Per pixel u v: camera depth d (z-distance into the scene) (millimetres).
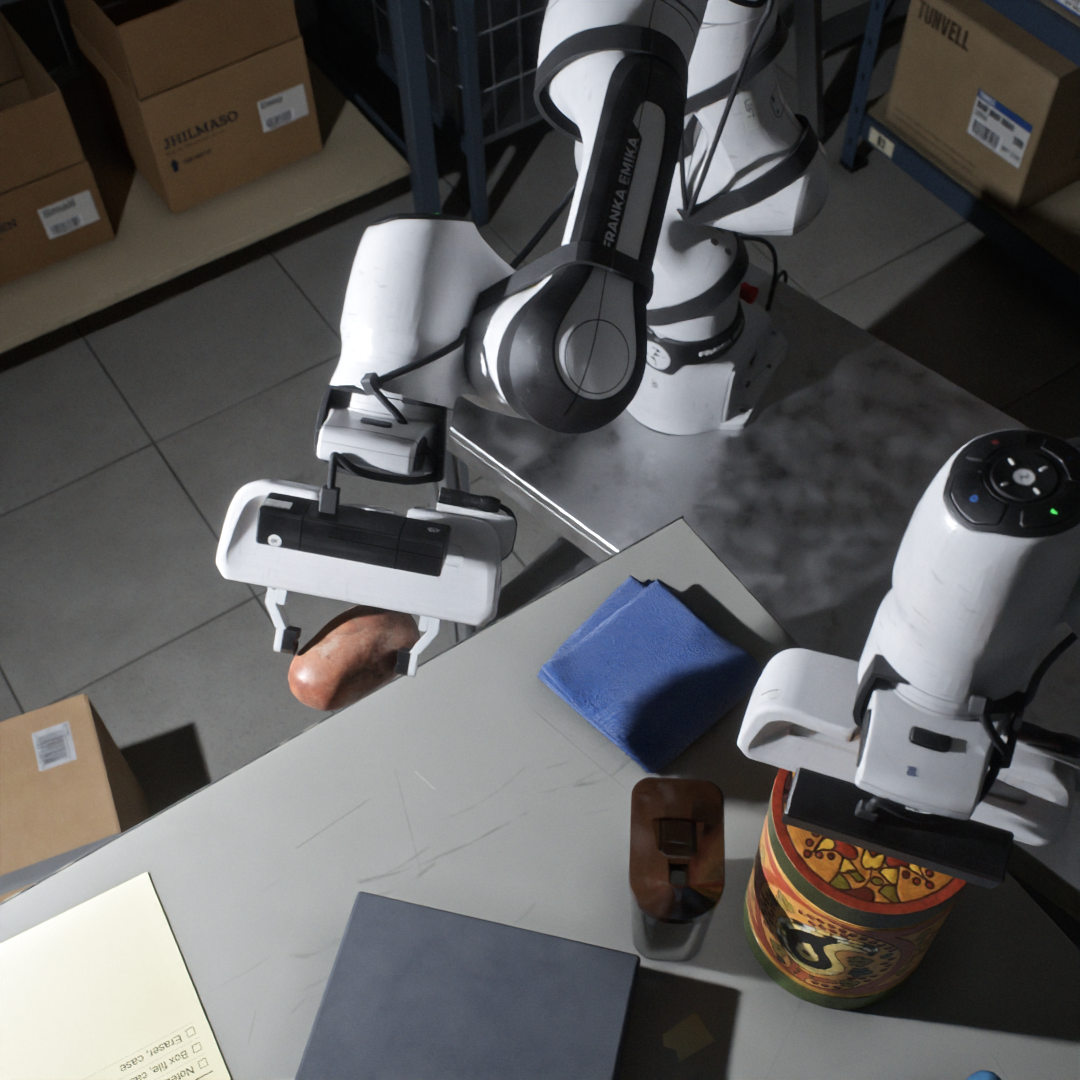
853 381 1669
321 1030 999
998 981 1059
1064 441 692
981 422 1629
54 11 2687
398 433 918
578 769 1164
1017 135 2487
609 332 911
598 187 916
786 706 830
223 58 2368
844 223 2796
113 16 2502
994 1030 1038
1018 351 2591
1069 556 671
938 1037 1036
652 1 962
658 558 1286
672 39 971
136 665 2229
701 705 1170
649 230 932
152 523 2391
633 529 1548
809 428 1628
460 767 1167
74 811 1753
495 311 956
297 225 2817
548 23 993
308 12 3008
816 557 1523
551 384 905
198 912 1098
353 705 1203
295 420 2520
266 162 2570
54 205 2377
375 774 1164
